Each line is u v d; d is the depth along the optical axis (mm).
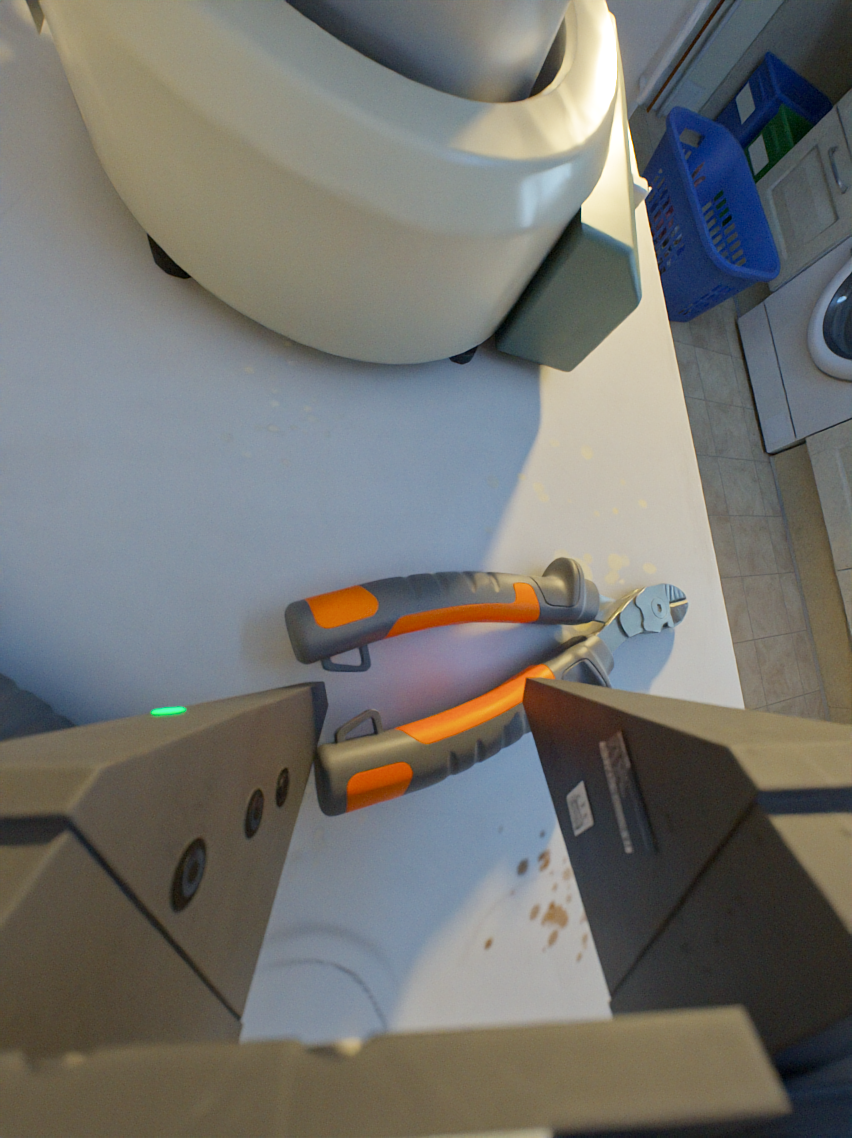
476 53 96
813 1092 50
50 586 114
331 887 129
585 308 155
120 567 121
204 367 139
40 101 132
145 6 76
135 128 95
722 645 217
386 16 87
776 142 1501
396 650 149
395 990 131
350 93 85
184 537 128
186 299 140
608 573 194
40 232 126
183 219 111
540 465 188
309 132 86
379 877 135
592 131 115
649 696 82
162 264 136
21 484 115
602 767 74
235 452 138
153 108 88
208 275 125
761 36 1489
